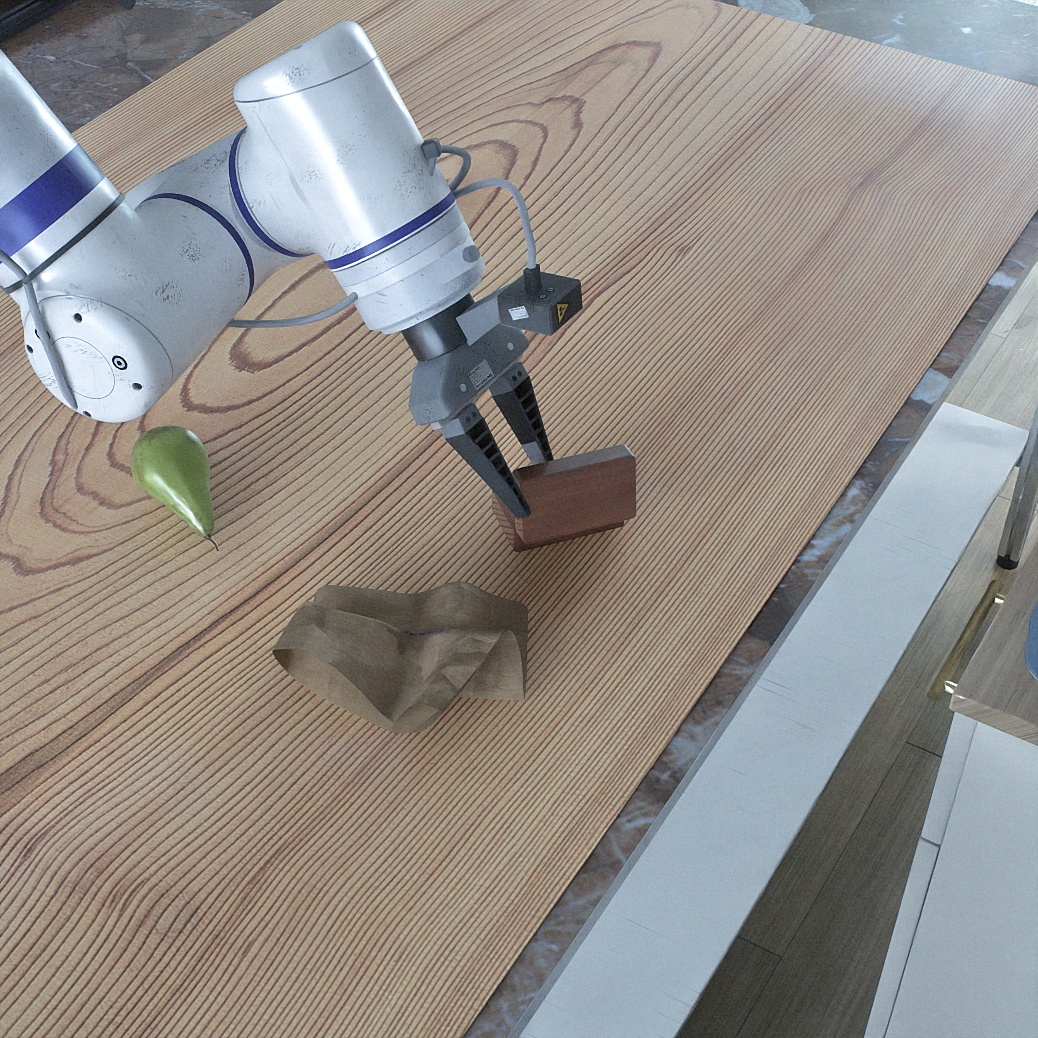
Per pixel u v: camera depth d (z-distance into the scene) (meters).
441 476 1.348
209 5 1.972
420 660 1.186
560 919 1.044
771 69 1.863
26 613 1.230
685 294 1.539
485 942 1.027
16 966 1.010
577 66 1.862
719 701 1.178
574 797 1.111
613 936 1.727
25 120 1.057
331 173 1.121
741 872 1.787
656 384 1.439
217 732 1.148
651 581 1.262
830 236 1.614
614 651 1.209
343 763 1.130
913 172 1.704
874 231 1.621
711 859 1.799
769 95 1.819
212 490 1.332
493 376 1.208
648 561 1.278
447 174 1.689
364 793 1.111
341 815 1.098
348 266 1.152
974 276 1.567
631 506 1.267
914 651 2.342
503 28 1.929
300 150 1.119
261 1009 0.991
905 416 1.416
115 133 1.744
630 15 1.957
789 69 1.864
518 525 1.255
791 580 1.268
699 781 1.878
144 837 1.082
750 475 1.353
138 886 1.054
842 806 2.141
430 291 1.151
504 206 1.646
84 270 1.076
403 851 1.077
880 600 2.092
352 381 1.438
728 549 1.289
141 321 1.080
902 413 1.419
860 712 1.955
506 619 1.218
